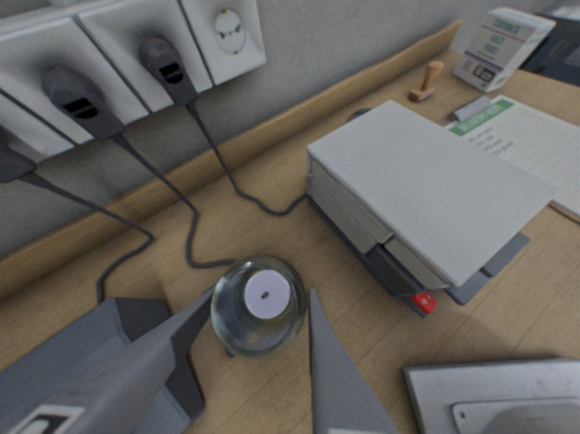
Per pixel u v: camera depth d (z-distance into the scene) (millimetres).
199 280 278
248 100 330
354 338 227
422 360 211
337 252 280
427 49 487
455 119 386
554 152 327
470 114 385
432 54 517
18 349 254
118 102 198
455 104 422
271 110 372
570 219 274
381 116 229
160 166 319
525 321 220
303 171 364
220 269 283
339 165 197
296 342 230
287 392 208
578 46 1476
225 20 205
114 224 310
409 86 471
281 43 297
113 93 191
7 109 161
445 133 206
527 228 273
